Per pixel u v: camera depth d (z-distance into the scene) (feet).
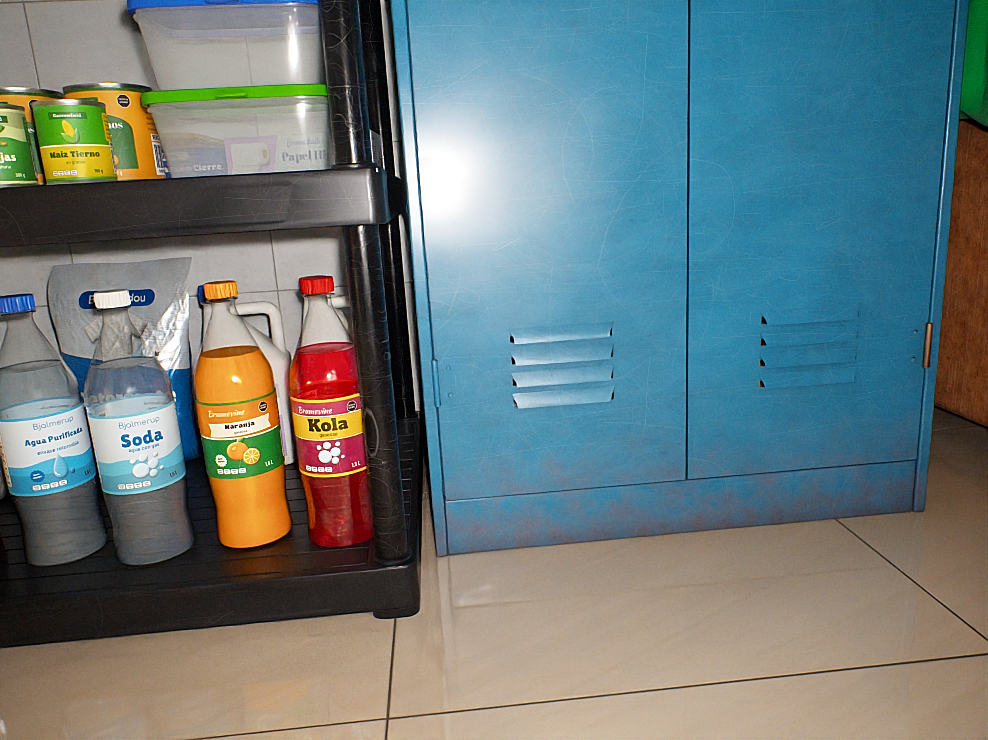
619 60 2.766
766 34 2.790
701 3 2.744
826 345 3.100
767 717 2.124
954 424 4.419
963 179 3.904
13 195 2.277
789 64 2.822
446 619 2.706
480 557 3.150
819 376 3.118
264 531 2.883
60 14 3.960
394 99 4.204
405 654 2.514
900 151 2.937
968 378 3.978
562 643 2.524
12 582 2.731
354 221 2.383
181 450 2.860
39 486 2.743
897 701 2.157
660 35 2.758
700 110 2.834
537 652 2.483
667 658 2.412
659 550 3.121
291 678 2.424
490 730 2.137
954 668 2.284
